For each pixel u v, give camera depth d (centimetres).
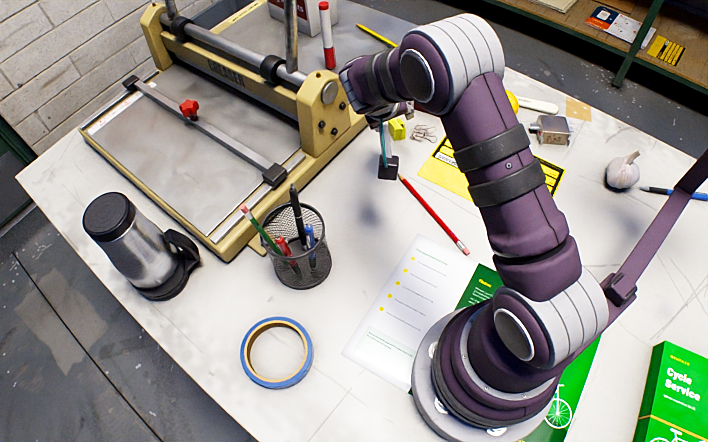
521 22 226.0
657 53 175.0
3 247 161.1
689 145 172.0
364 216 65.4
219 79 76.1
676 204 46.7
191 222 60.9
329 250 62.6
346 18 87.3
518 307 27.6
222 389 52.2
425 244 62.2
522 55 209.1
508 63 205.6
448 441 47.5
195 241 64.5
